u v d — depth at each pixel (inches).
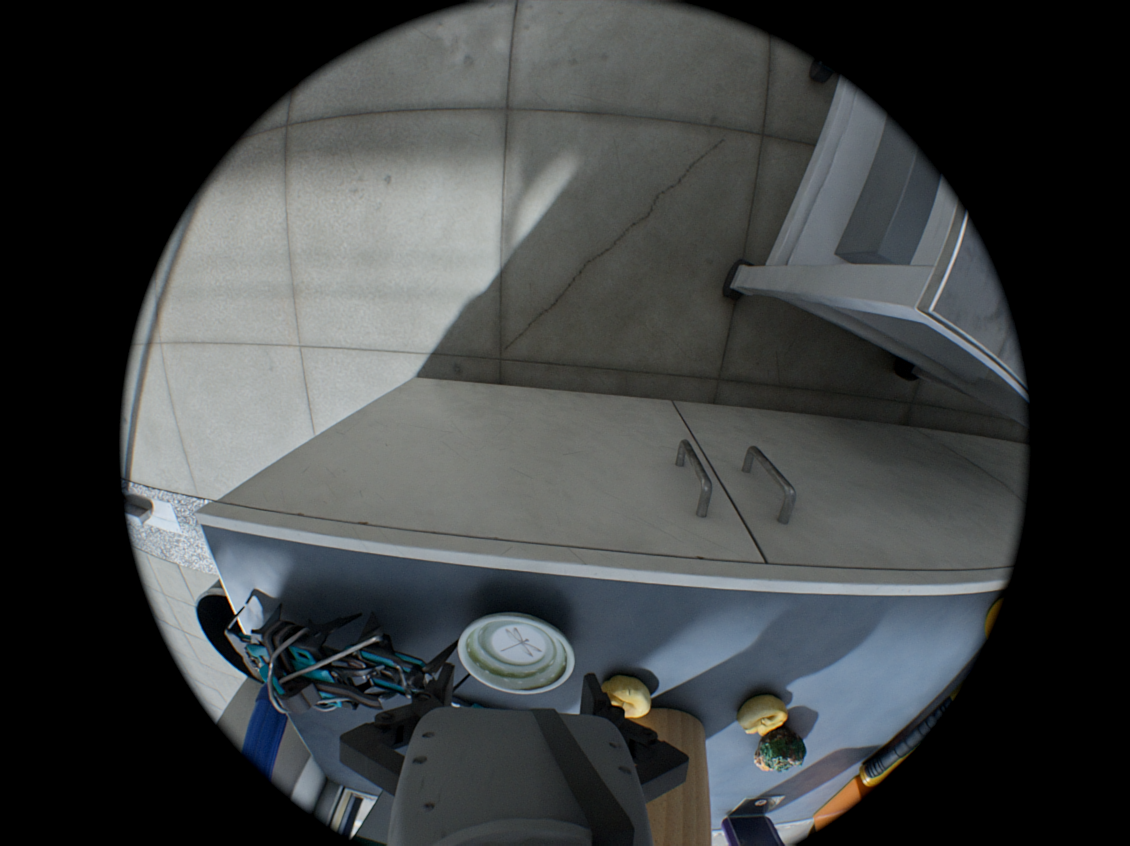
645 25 21.81
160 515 40.68
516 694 14.46
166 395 34.34
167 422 35.59
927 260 9.93
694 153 25.14
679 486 16.94
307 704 11.43
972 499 17.76
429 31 22.21
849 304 14.16
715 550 13.01
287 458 16.28
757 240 27.13
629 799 5.13
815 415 28.95
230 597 13.52
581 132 25.00
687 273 28.35
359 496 14.19
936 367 22.05
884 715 14.61
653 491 16.36
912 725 15.16
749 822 18.00
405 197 27.07
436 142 25.53
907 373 28.13
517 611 12.66
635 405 27.32
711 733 15.06
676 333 30.10
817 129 23.76
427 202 27.18
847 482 18.59
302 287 29.88
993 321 9.34
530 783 5.12
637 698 13.13
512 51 22.96
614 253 28.08
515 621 12.34
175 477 38.33
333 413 34.20
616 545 12.86
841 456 21.71
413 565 12.12
